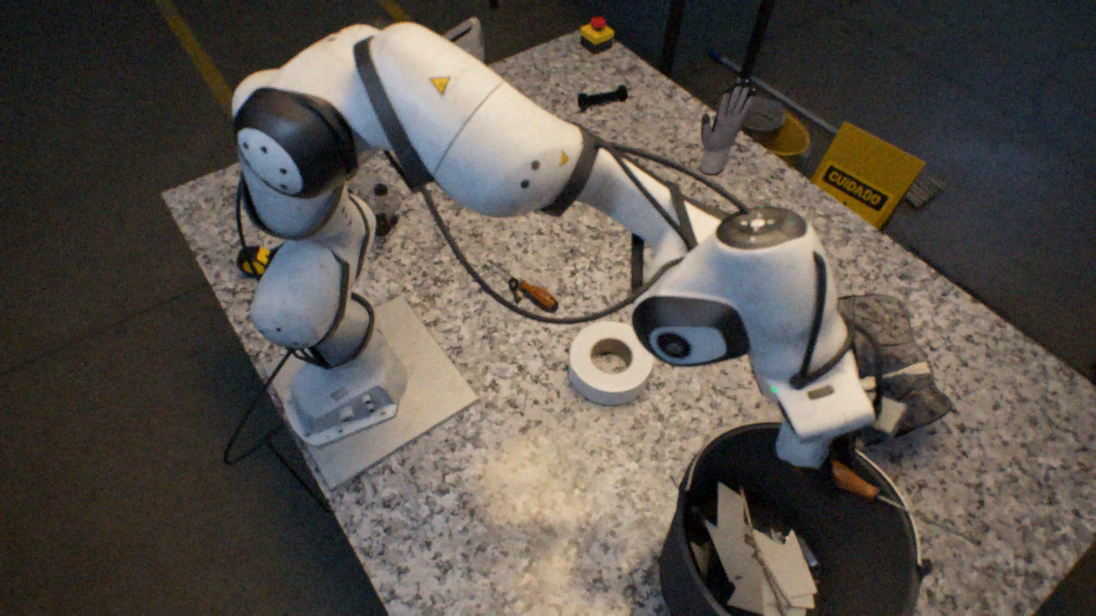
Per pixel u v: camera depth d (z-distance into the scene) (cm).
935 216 257.0
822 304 49.0
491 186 51.7
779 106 250.2
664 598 95.1
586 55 179.1
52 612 164.8
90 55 309.2
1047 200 263.9
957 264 242.1
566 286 130.3
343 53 55.9
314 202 70.3
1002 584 97.9
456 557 98.5
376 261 133.1
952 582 97.9
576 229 139.8
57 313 219.8
